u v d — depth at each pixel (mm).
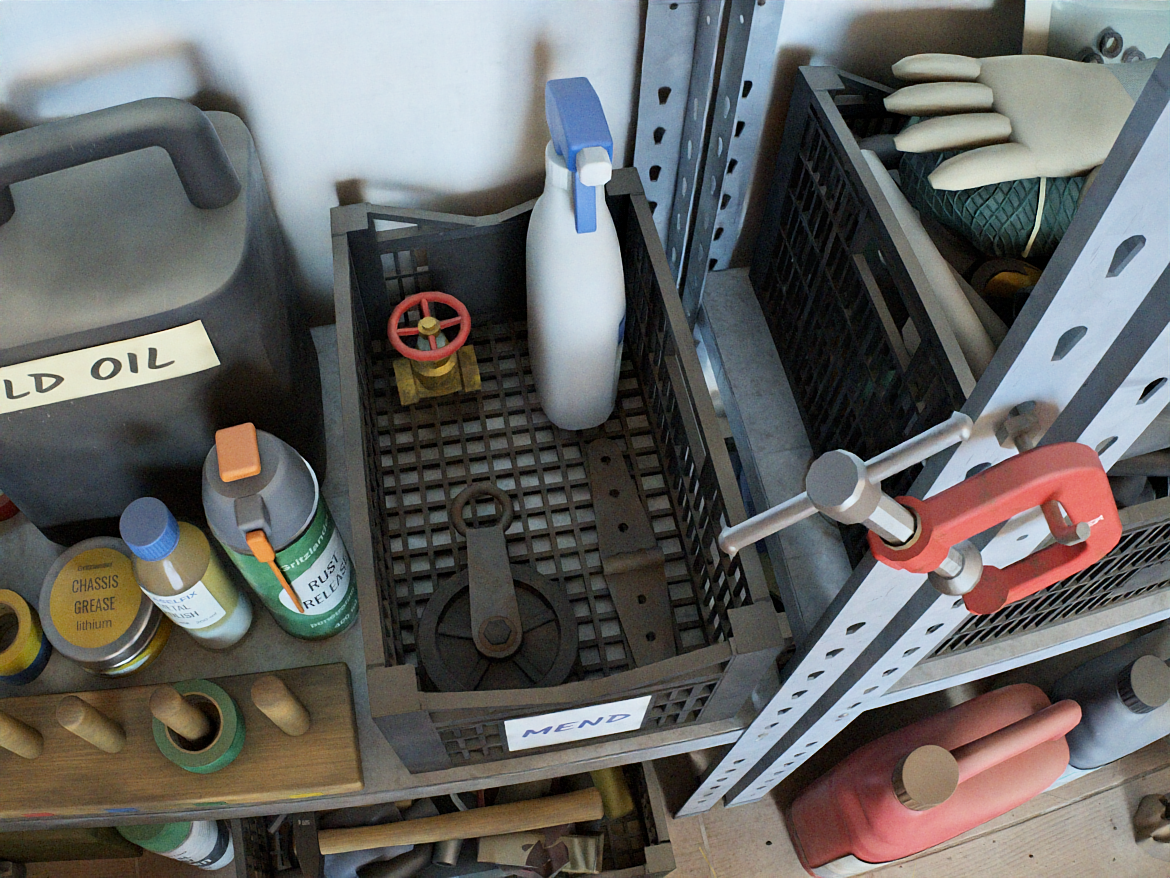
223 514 485
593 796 874
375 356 746
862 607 412
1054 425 316
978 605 353
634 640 630
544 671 598
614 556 652
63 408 515
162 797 556
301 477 505
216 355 511
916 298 511
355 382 561
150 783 560
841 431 657
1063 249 262
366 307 725
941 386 498
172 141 456
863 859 751
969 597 356
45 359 468
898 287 530
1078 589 570
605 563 648
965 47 648
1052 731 699
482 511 687
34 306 457
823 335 664
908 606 464
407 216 644
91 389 499
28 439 527
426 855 869
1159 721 765
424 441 708
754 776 813
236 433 483
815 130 608
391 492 689
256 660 626
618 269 600
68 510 607
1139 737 762
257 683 532
